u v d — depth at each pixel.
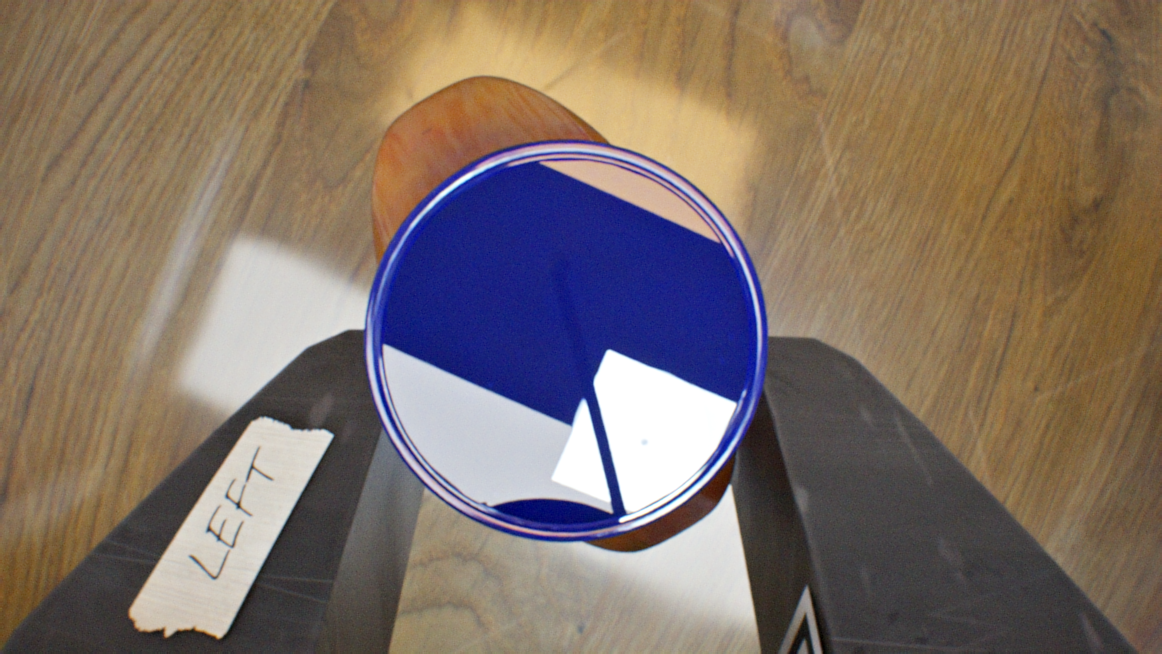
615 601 0.252
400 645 0.249
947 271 0.251
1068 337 0.256
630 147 0.241
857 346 0.251
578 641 0.253
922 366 0.253
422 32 0.235
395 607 0.095
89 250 0.232
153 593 0.066
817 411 0.094
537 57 0.237
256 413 0.091
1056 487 0.261
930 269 0.251
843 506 0.080
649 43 0.239
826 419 0.093
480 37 0.236
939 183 0.249
